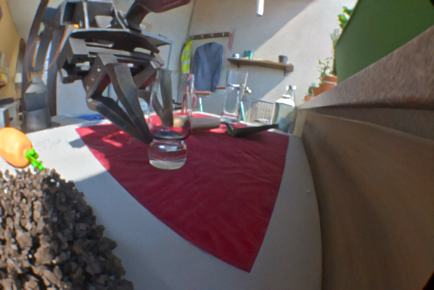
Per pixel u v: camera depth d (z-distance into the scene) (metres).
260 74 1.649
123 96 0.102
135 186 0.113
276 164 0.204
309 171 0.193
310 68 1.321
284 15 1.283
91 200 0.083
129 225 0.076
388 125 0.057
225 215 0.100
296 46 1.337
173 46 1.906
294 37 1.315
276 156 0.237
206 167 0.169
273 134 0.413
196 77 2.029
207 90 1.990
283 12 1.275
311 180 0.166
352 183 0.066
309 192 0.135
